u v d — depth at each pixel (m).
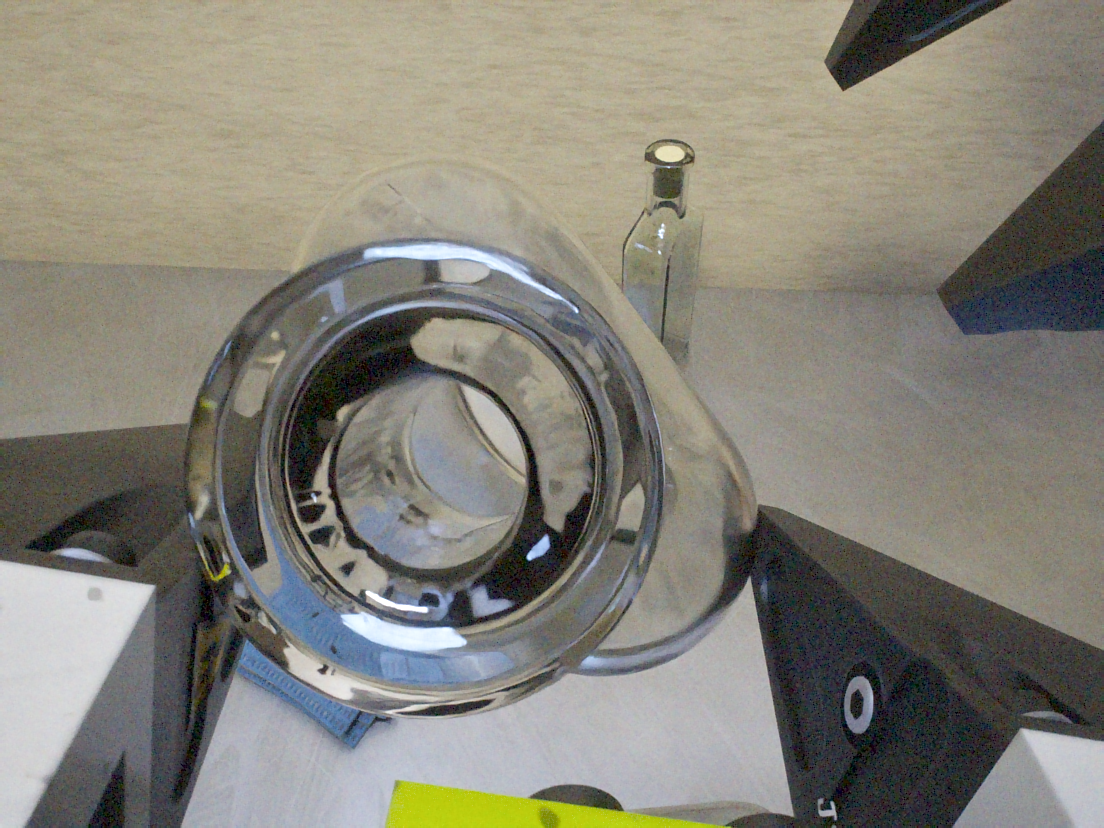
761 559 0.126
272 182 0.536
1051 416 0.472
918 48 0.159
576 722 0.374
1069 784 0.065
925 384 0.488
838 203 0.516
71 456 0.088
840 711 0.095
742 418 0.476
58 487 0.079
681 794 0.355
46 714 0.051
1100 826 0.062
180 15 0.463
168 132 0.516
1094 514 0.433
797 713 0.107
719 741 0.368
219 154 0.524
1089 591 0.408
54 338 0.525
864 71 0.162
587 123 0.490
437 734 0.373
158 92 0.497
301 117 0.502
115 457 0.090
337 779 0.362
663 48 0.455
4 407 0.492
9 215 0.572
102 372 0.507
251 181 0.537
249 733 0.375
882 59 0.160
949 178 0.498
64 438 0.093
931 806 0.077
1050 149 0.480
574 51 0.460
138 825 0.069
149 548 0.077
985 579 0.413
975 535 0.427
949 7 0.155
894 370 0.495
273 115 0.502
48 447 0.089
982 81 0.455
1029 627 0.101
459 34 0.458
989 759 0.071
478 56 0.466
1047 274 0.098
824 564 0.108
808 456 0.459
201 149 0.523
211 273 0.559
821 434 0.468
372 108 0.494
